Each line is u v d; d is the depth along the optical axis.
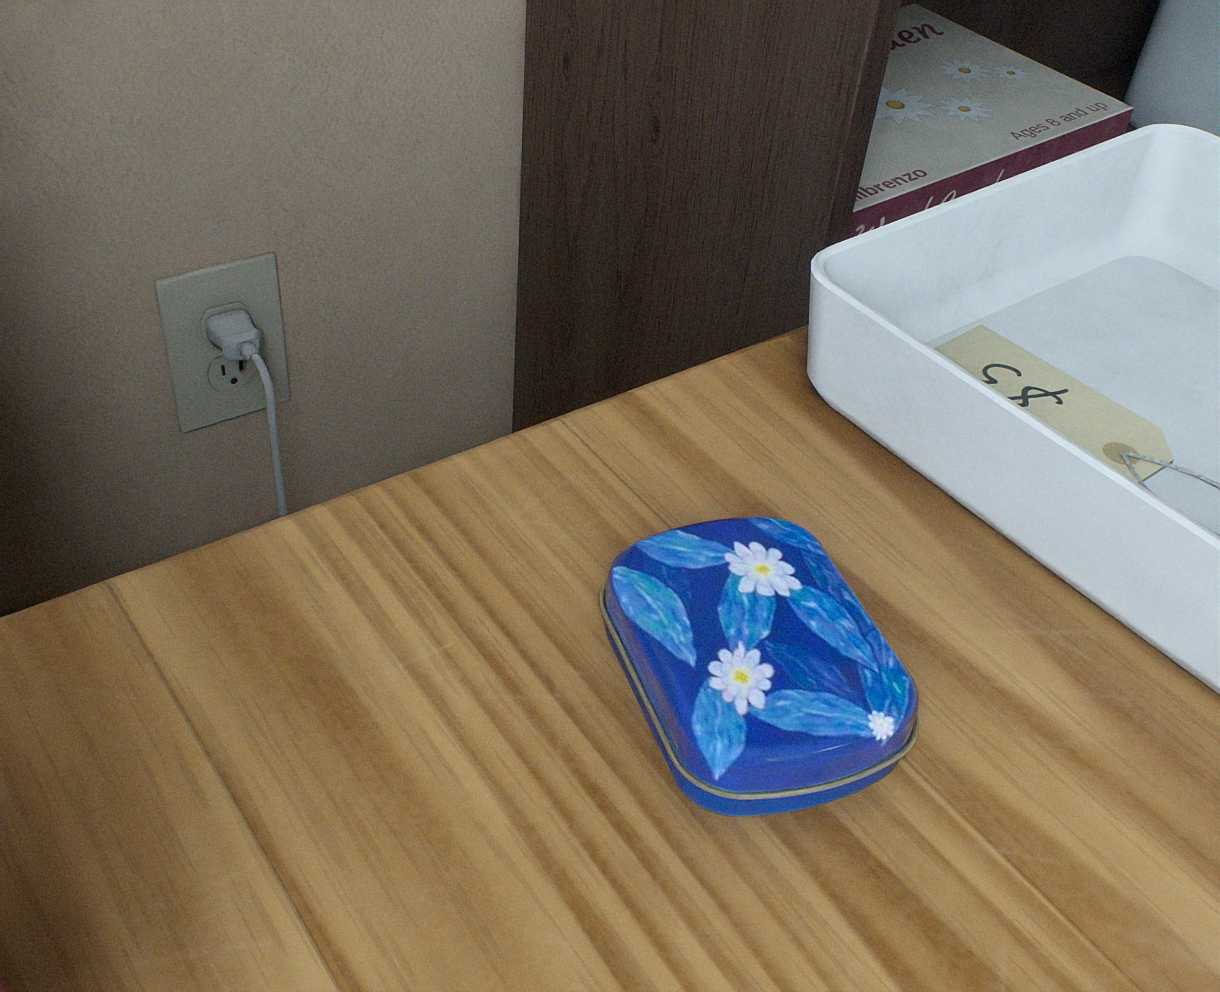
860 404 0.312
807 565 0.260
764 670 0.239
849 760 0.231
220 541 0.278
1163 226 0.385
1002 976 0.218
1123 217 0.385
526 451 0.306
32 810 0.228
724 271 0.807
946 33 1.005
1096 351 0.346
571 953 0.215
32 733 0.239
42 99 0.774
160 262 0.871
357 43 0.863
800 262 0.747
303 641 0.259
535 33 0.893
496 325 1.073
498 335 1.080
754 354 0.342
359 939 0.214
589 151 0.885
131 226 0.846
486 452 0.305
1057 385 0.332
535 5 0.883
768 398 0.328
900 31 1.003
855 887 0.227
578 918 0.219
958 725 0.255
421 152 0.937
